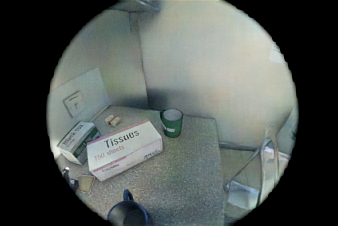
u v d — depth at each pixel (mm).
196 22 723
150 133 364
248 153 1386
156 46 881
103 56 539
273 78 827
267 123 1107
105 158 286
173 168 347
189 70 953
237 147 1409
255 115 1082
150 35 835
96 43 474
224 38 749
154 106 1277
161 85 1095
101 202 255
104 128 481
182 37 805
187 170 342
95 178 307
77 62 402
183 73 979
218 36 750
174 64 946
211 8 644
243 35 704
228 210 717
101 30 480
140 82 1015
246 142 1339
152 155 375
